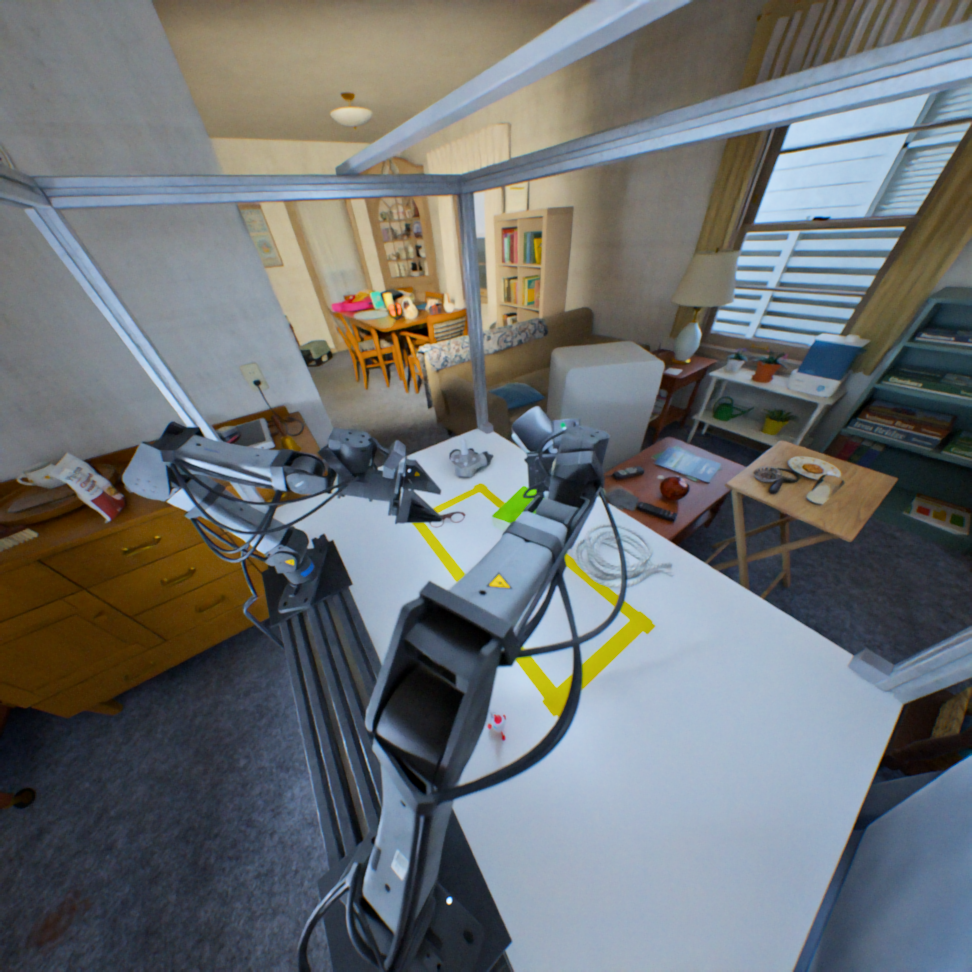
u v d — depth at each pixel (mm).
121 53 857
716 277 1956
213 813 1068
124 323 681
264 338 1331
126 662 1188
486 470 1188
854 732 532
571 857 449
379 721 237
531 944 396
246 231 1150
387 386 3983
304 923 880
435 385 2568
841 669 606
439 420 2810
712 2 1754
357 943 284
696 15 1820
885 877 527
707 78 1884
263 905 909
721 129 452
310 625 753
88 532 937
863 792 477
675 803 483
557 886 430
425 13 1867
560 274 3116
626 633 687
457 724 210
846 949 510
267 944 857
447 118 438
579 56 302
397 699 239
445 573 842
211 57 2107
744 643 655
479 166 3263
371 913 305
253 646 1513
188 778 1144
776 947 382
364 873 329
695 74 1917
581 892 424
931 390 1517
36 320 992
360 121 2883
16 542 916
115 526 954
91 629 1067
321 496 1134
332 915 395
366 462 581
